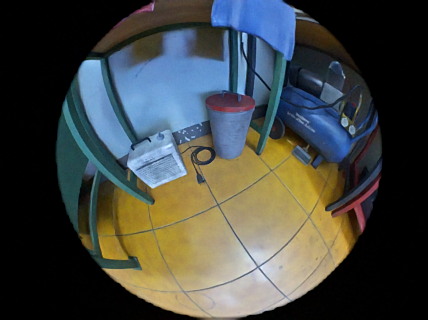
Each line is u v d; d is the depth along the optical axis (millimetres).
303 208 320
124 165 489
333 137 255
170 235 287
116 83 203
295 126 472
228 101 359
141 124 421
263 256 216
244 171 493
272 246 239
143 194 318
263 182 444
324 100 264
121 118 299
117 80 197
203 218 348
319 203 306
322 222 229
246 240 277
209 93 509
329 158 308
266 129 423
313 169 455
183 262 209
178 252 239
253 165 515
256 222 323
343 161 378
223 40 297
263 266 182
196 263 212
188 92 450
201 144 640
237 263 211
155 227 300
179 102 464
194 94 474
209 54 341
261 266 184
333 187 333
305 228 249
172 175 434
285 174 461
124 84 237
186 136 635
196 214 361
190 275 167
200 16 114
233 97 397
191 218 346
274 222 310
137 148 319
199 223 333
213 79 458
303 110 379
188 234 299
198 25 173
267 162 523
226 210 369
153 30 109
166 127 520
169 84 372
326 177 396
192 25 165
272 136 640
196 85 443
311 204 319
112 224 234
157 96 380
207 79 444
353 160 261
